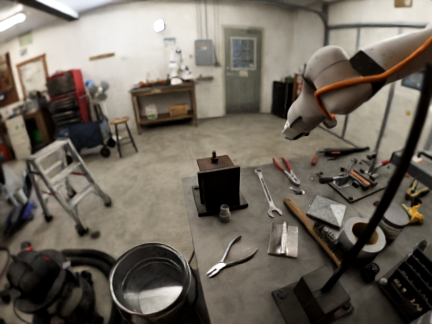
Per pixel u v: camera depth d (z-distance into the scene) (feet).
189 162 8.289
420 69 0.599
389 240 1.215
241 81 13.676
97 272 3.624
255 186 2.084
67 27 8.322
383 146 7.581
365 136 8.628
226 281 1.146
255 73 13.616
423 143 5.424
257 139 10.372
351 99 0.683
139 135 11.594
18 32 6.738
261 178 2.177
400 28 4.975
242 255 1.330
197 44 11.202
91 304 2.614
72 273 2.389
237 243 1.431
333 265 1.165
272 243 1.399
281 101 13.302
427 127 5.126
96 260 3.740
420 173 2.250
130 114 12.654
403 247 1.147
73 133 7.852
